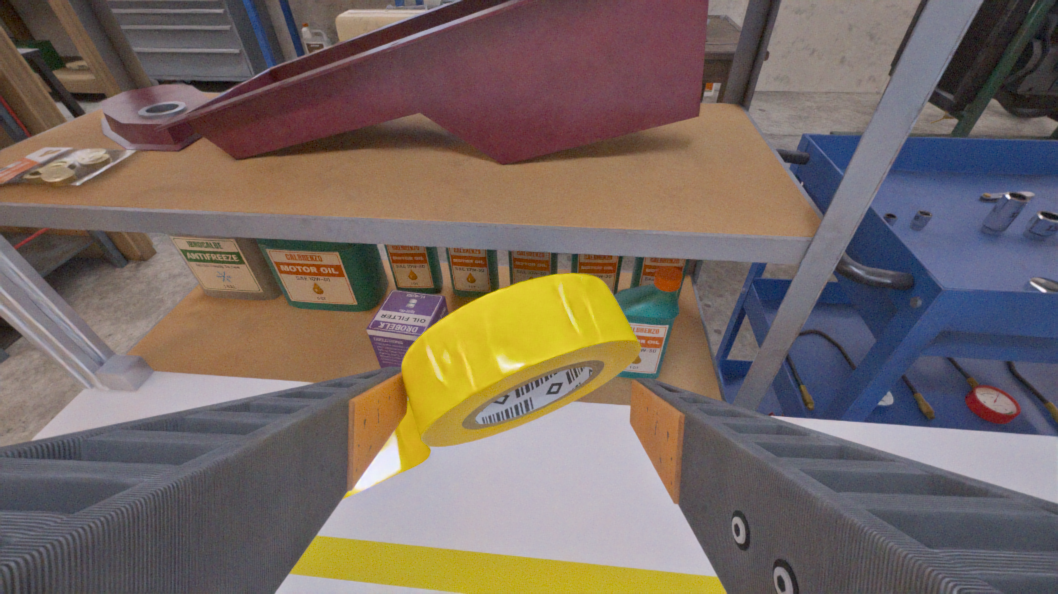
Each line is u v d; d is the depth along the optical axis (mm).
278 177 613
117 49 861
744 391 659
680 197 558
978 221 736
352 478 75
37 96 1575
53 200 573
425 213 537
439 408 82
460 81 552
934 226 727
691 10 479
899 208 770
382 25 1633
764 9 717
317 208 549
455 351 82
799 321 558
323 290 950
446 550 343
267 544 52
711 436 64
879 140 406
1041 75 2113
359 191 580
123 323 1717
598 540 347
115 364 452
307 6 3575
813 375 941
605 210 537
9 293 374
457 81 552
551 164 632
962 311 533
